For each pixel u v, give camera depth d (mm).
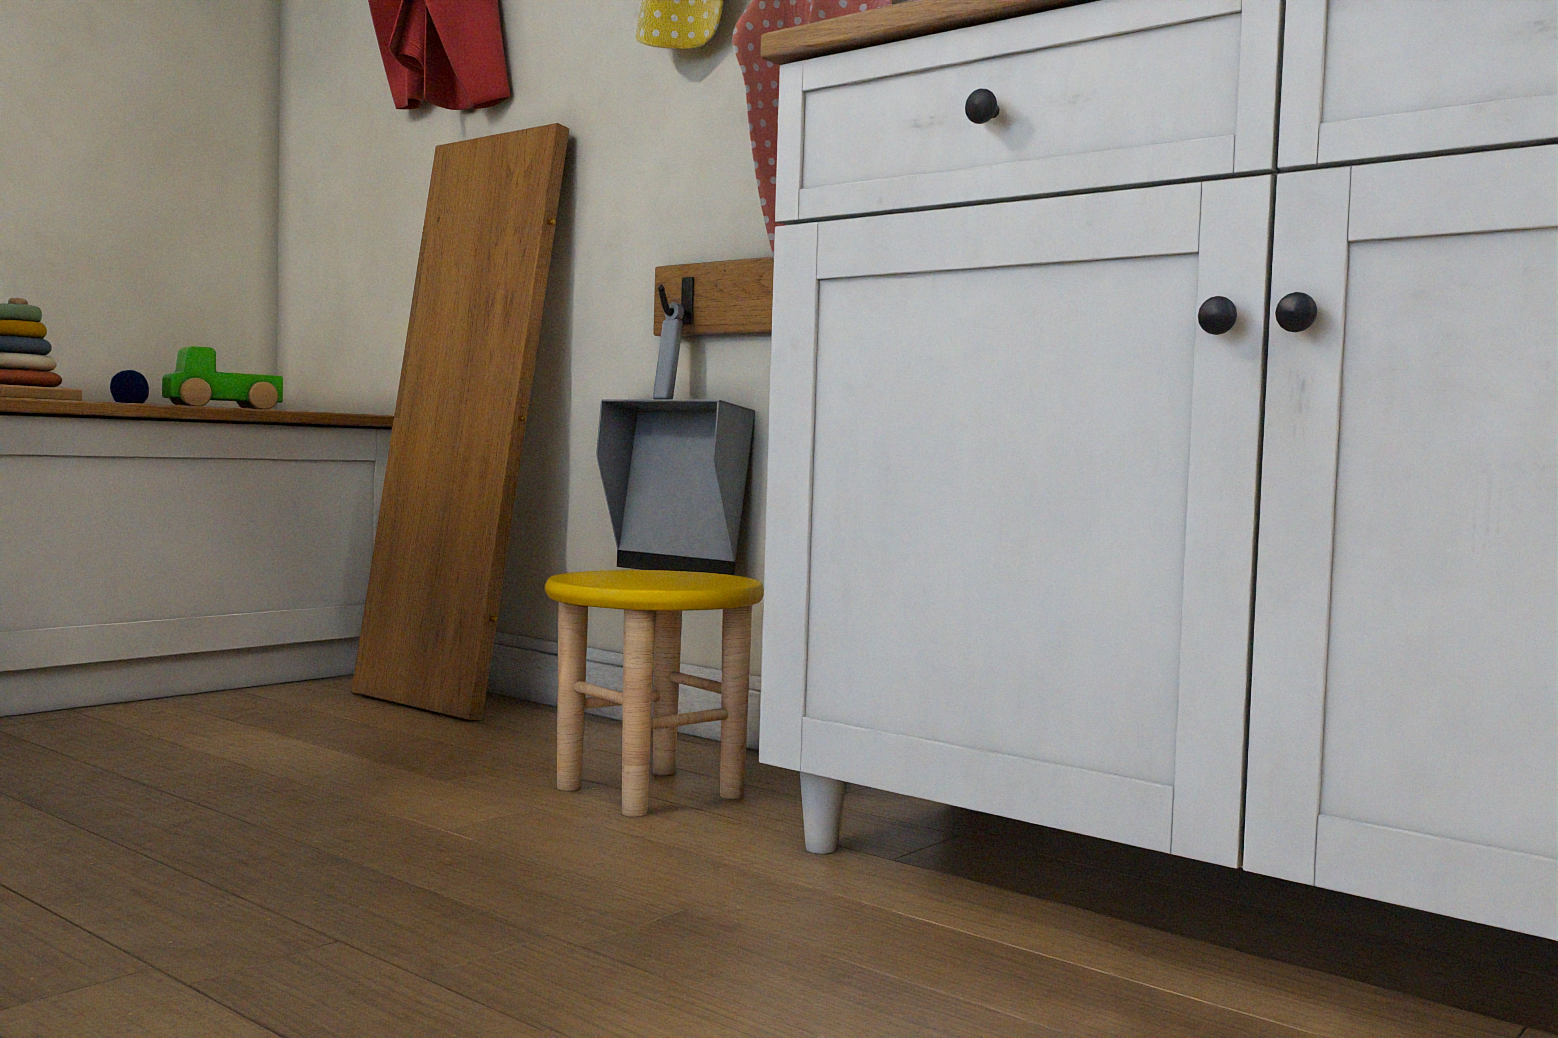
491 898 1241
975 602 1236
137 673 2097
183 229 2509
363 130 2466
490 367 2093
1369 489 1018
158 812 1490
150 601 2081
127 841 1382
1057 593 1183
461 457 2107
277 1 2624
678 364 1982
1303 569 1044
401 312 2405
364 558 2362
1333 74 1029
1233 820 1083
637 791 1526
